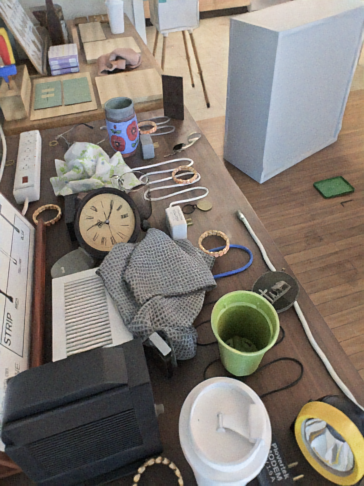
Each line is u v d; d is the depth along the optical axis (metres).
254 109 1.916
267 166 2.099
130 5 2.090
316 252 1.699
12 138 1.048
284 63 1.748
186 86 3.198
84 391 0.316
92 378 0.320
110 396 0.323
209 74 3.378
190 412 0.348
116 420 0.354
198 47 3.963
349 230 1.796
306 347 0.537
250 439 0.327
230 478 0.316
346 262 1.646
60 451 0.359
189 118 1.090
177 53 3.850
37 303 0.585
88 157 0.817
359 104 2.790
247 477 0.316
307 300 0.597
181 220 0.694
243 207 0.778
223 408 0.356
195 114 2.795
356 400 0.479
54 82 1.328
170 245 0.639
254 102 1.896
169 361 0.485
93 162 0.823
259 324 0.513
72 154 0.837
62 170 0.855
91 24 1.868
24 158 0.897
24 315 0.569
